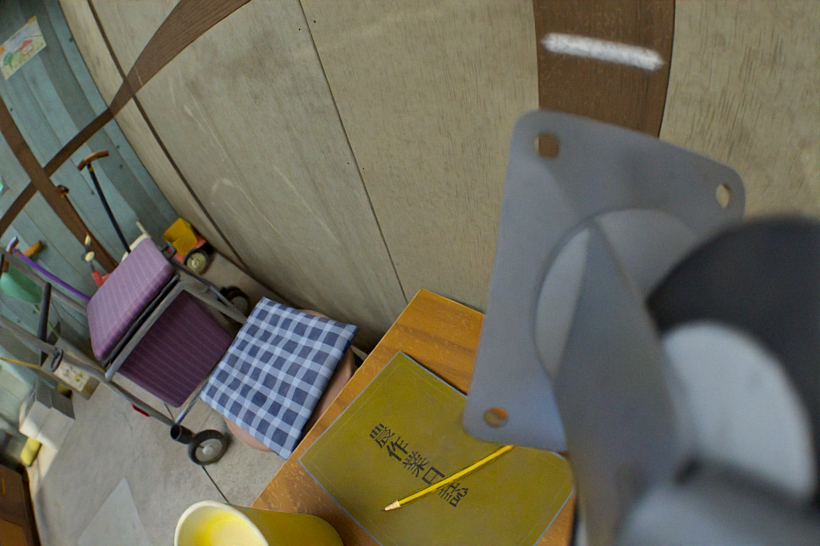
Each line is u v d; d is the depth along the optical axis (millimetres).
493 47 161
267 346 555
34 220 852
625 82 129
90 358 1088
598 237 62
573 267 71
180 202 1256
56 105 752
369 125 275
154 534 660
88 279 1226
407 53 196
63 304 1106
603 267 57
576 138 75
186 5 246
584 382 56
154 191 1442
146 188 1393
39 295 759
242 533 157
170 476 807
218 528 157
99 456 871
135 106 686
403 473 250
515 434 94
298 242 618
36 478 773
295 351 532
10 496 506
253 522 147
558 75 151
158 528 677
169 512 718
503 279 87
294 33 226
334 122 297
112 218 817
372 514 230
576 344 66
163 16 283
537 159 79
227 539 154
